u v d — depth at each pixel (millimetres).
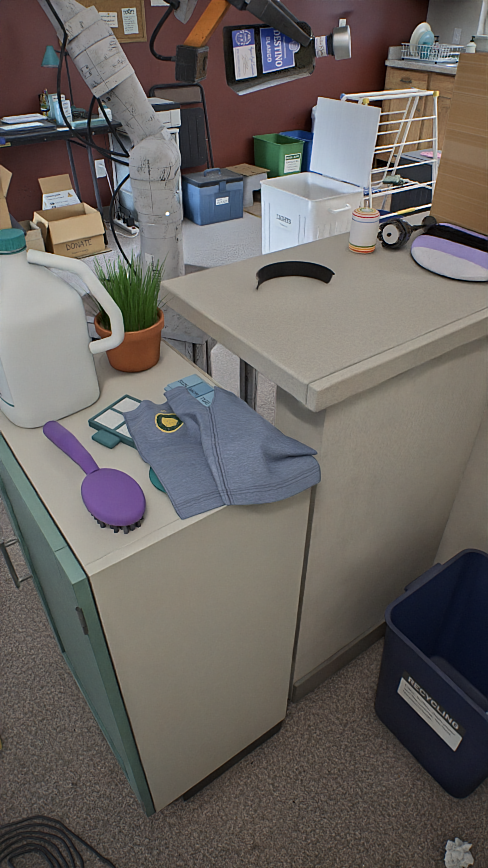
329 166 2930
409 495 1120
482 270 984
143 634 740
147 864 1065
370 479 984
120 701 796
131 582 668
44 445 794
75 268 737
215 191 3888
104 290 762
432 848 1086
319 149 2947
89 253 3543
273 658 1034
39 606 1528
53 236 3331
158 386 911
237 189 3973
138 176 1109
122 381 923
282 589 911
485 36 4512
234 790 1173
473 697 1326
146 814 1074
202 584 762
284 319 881
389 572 1275
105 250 3586
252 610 887
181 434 801
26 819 1118
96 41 988
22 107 3427
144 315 908
